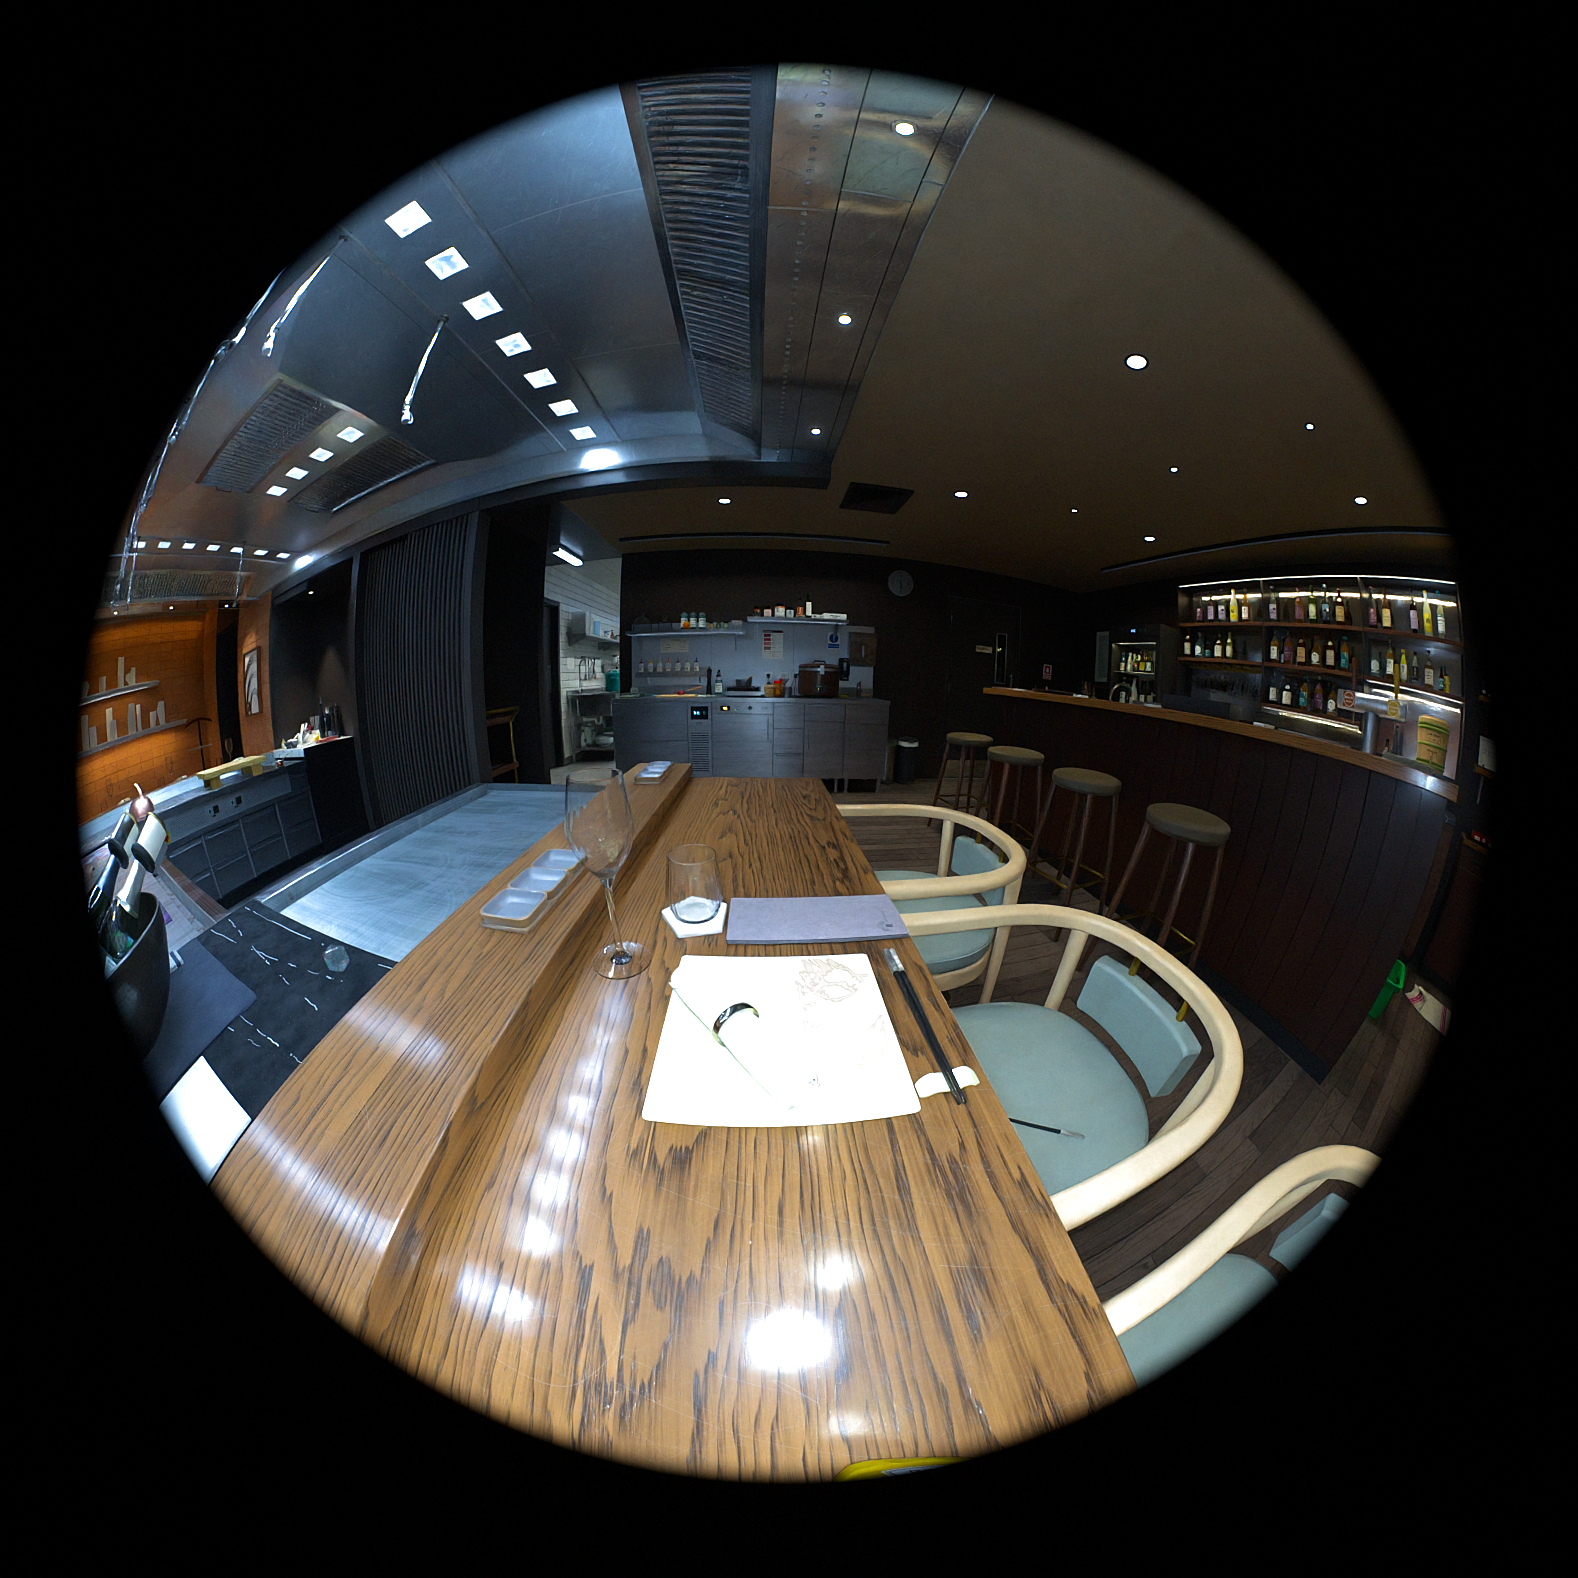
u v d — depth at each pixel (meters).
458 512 1.477
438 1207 0.100
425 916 0.515
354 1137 0.098
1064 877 2.125
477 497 1.471
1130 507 1.776
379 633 1.640
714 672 4.175
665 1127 0.232
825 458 1.535
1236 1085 0.196
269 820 1.272
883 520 2.969
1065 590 4.143
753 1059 0.268
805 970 0.418
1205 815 0.957
